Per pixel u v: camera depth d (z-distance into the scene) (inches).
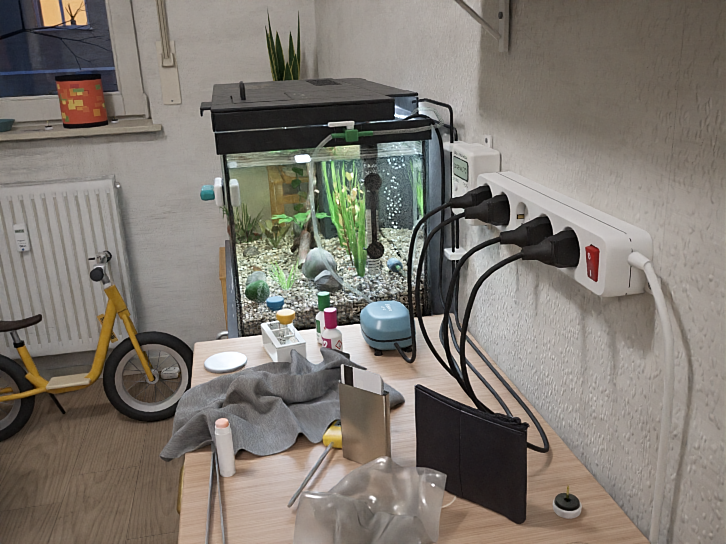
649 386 23.93
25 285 94.90
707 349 20.70
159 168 98.03
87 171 96.35
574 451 30.15
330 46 85.14
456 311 42.30
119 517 73.89
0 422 88.40
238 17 94.15
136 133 96.08
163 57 92.99
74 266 95.25
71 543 70.37
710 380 20.71
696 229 20.64
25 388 87.74
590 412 28.34
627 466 25.91
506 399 33.15
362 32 65.44
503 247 35.86
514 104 32.70
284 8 94.90
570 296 29.04
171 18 92.65
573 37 26.65
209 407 32.40
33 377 87.94
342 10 74.61
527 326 33.82
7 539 71.39
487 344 39.78
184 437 30.25
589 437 28.65
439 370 36.29
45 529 72.60
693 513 22.21
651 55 21.95
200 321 105.76
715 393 20.55
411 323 34.01
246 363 38.06
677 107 20.94
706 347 20.74
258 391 32.96
